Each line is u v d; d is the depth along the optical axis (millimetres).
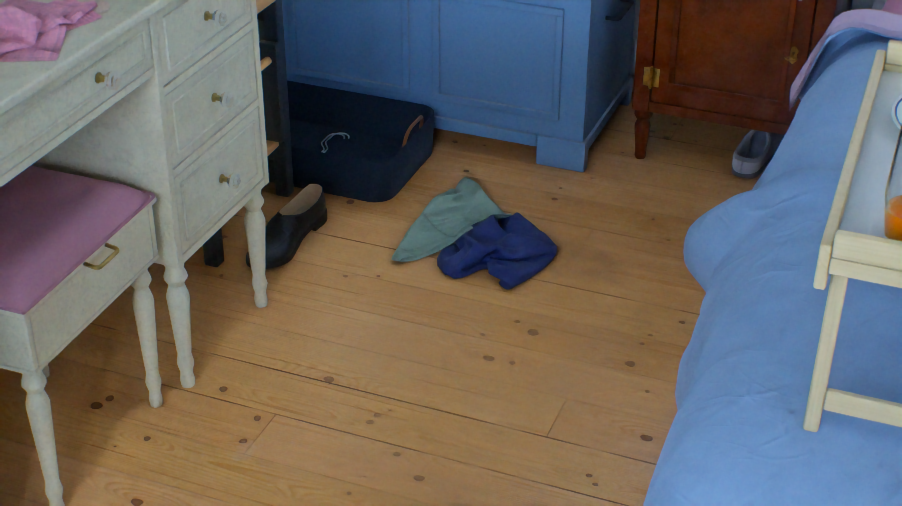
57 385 2619
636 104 3289
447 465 2433
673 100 3250
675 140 3454
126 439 2488
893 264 1468
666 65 3214
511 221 3100
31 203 2270
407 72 3359
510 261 2944
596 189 3248
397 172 3193
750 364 1723
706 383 1738
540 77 3240
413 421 2534
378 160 3352
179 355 2577
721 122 3237
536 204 3189
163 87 2292
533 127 3311
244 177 2620
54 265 2152
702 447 1619
